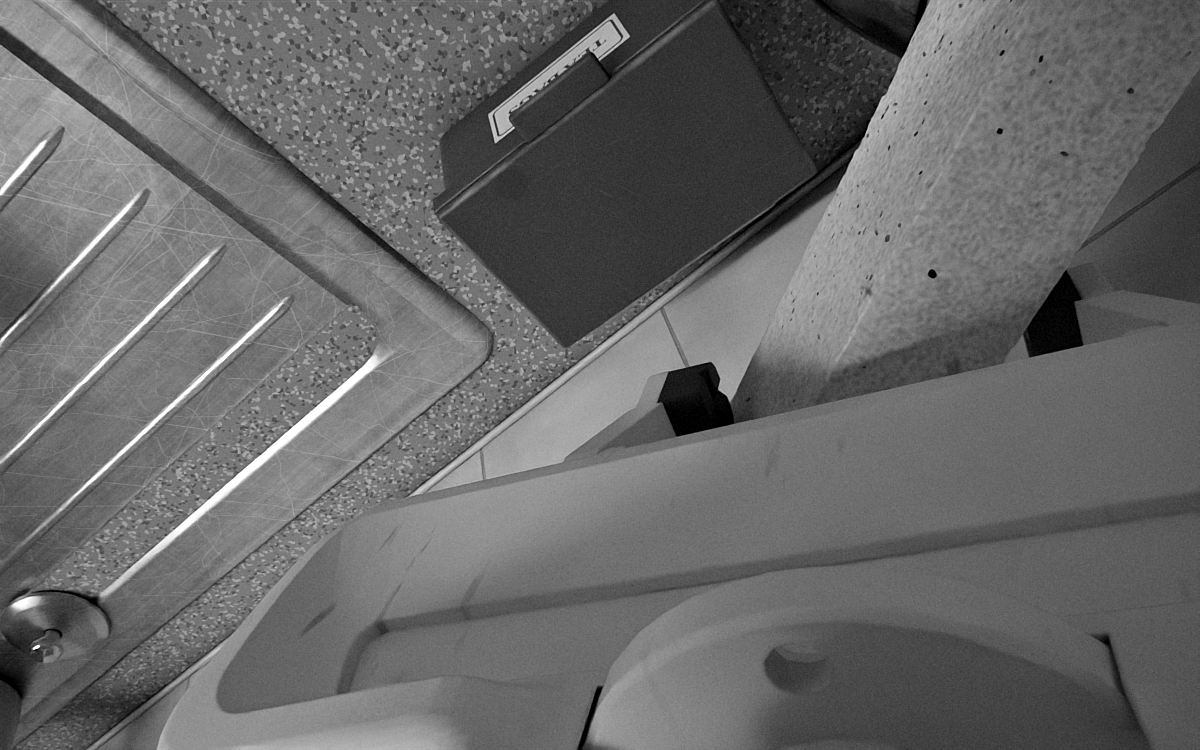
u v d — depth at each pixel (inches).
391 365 20.78
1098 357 4.69
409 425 22.11
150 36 15.64
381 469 22.83
